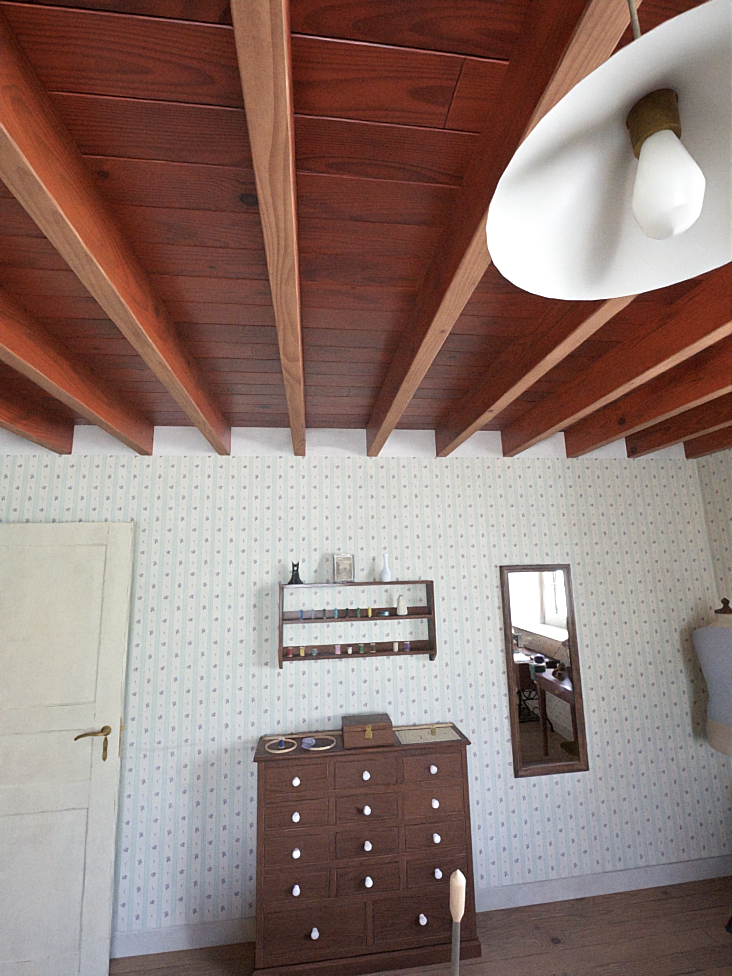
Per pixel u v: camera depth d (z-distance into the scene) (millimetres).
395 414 1941
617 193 491
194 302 1383
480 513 2683
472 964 1976
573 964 1956
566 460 2819
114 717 2101
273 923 1941
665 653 2676
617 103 399
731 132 420
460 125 846
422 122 839
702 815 2531
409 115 826
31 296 1326
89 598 2175
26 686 2065
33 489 2385
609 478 2836
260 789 2030
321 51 717
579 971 1920
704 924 2144
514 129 721
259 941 1922
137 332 1230
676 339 1443
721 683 2288
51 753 2034
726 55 352
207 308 1416
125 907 2104
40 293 1312
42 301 1352
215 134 850
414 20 679
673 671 2662
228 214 1045
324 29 688
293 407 1829
